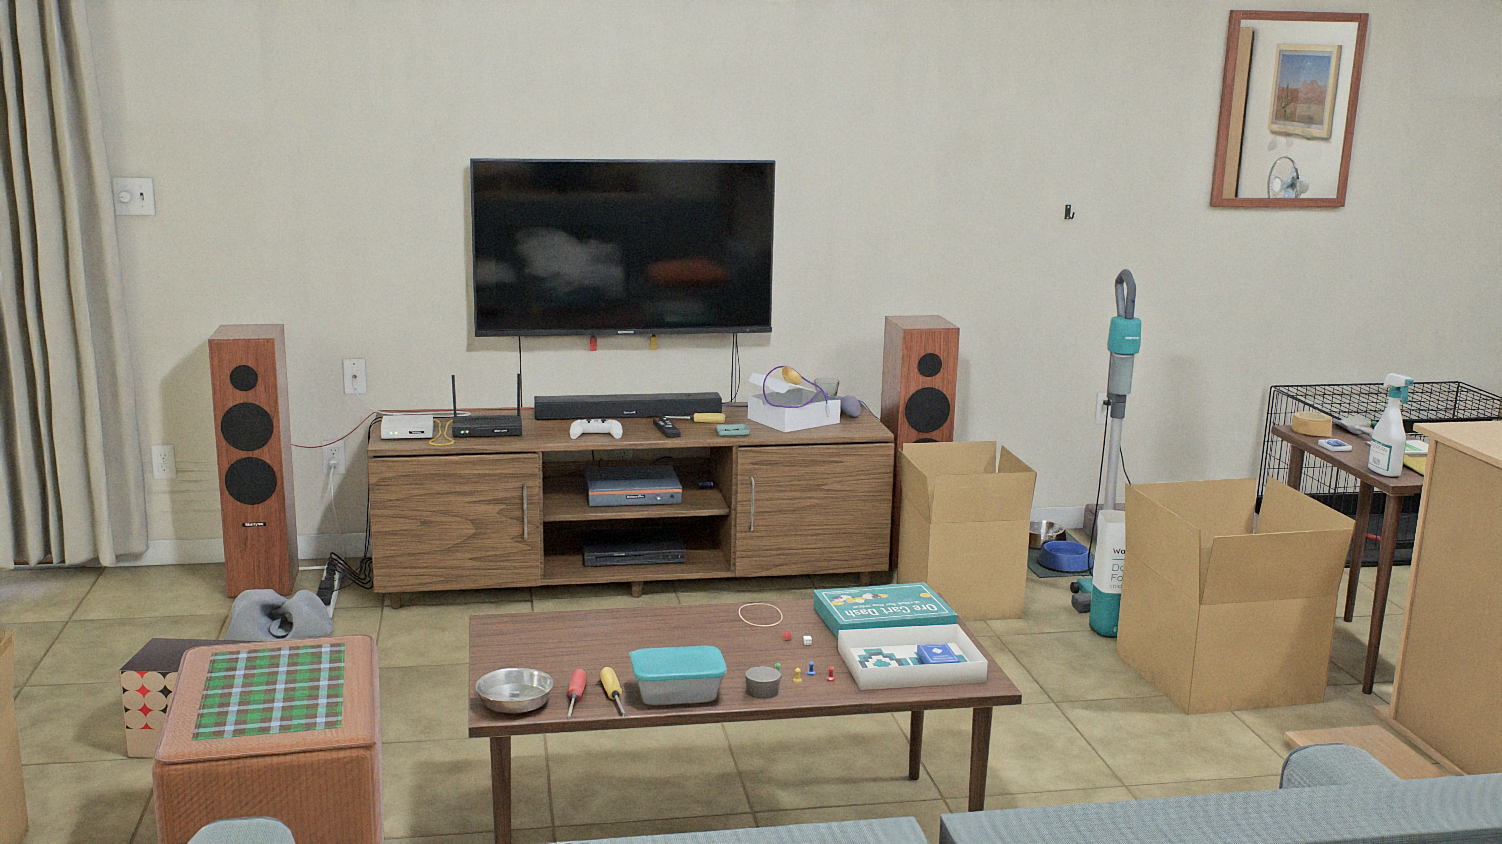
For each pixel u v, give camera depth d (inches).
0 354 176.83
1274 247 203.72
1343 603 183.50
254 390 171.61
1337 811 68.73
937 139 191.51
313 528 190.73
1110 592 169.93
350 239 182.02
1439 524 142.74
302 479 188.81
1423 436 214.18
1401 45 199.17
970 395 201.68
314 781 108.14
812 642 124.57
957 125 191.48
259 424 172.65
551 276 183.05
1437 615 143.39
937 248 195.37
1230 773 140.32
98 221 173.21
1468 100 202.97
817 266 193.19
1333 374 210.47
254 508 175.23
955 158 192.59
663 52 182.63
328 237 181.50
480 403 190.22
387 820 128.97
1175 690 154.36
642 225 183.34
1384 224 205.69
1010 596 175.55
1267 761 142.80
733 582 186.29
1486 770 136.87
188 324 181.34
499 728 108.87
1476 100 203.18
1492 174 206.54
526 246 181.55
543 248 181.97
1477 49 201.23
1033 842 65.55
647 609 130.92
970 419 202.61
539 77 180.85
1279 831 66.89
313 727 110.17
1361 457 159.24
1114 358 175.73
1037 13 189.44
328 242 181.66
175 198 177.24
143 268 178.71
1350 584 176.35
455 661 161.48
